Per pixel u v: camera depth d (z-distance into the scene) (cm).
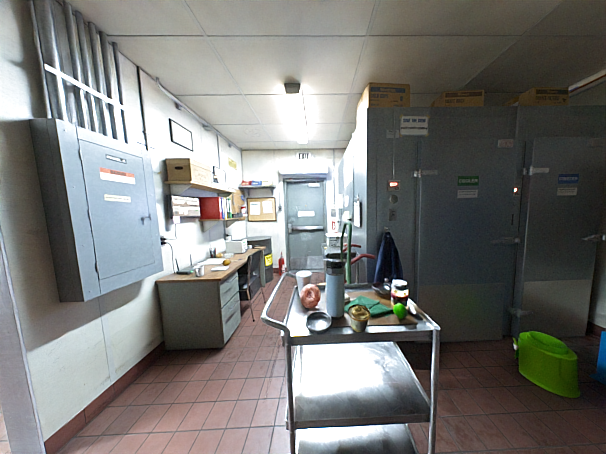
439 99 166.3
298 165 321.2
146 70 147.7
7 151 81.7
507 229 154.3
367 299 84.1
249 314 217.3
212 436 99.2
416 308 74.6
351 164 214.8
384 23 115.1
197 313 157.5
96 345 112.3
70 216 92.8
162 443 96.7
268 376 134.6
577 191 152.9
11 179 82.6
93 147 103.0
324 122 241.8
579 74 164.6
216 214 213.0
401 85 160.1
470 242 154.5
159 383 131.2
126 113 134.1
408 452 77.5
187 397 120.6
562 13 111.7
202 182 184.1
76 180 95.4
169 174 167.2
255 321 203.0
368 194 155.4
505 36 125.6
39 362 89.4
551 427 99.4
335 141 309.4
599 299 165.3
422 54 138.9
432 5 105.6
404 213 157.8
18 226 84.2
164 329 158.1
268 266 315.1
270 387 126.1
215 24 113.0
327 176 348.5
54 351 94.5
